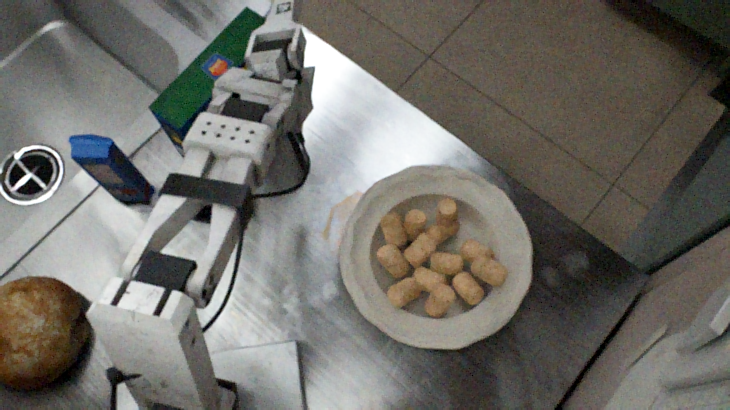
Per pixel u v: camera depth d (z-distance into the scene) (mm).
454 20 1788
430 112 1688
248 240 625
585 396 526
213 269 361
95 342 593
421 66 1739
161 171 653
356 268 578
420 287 576
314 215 632
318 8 1814
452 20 1788
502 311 559
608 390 475
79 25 954
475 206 603
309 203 637
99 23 860
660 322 481
